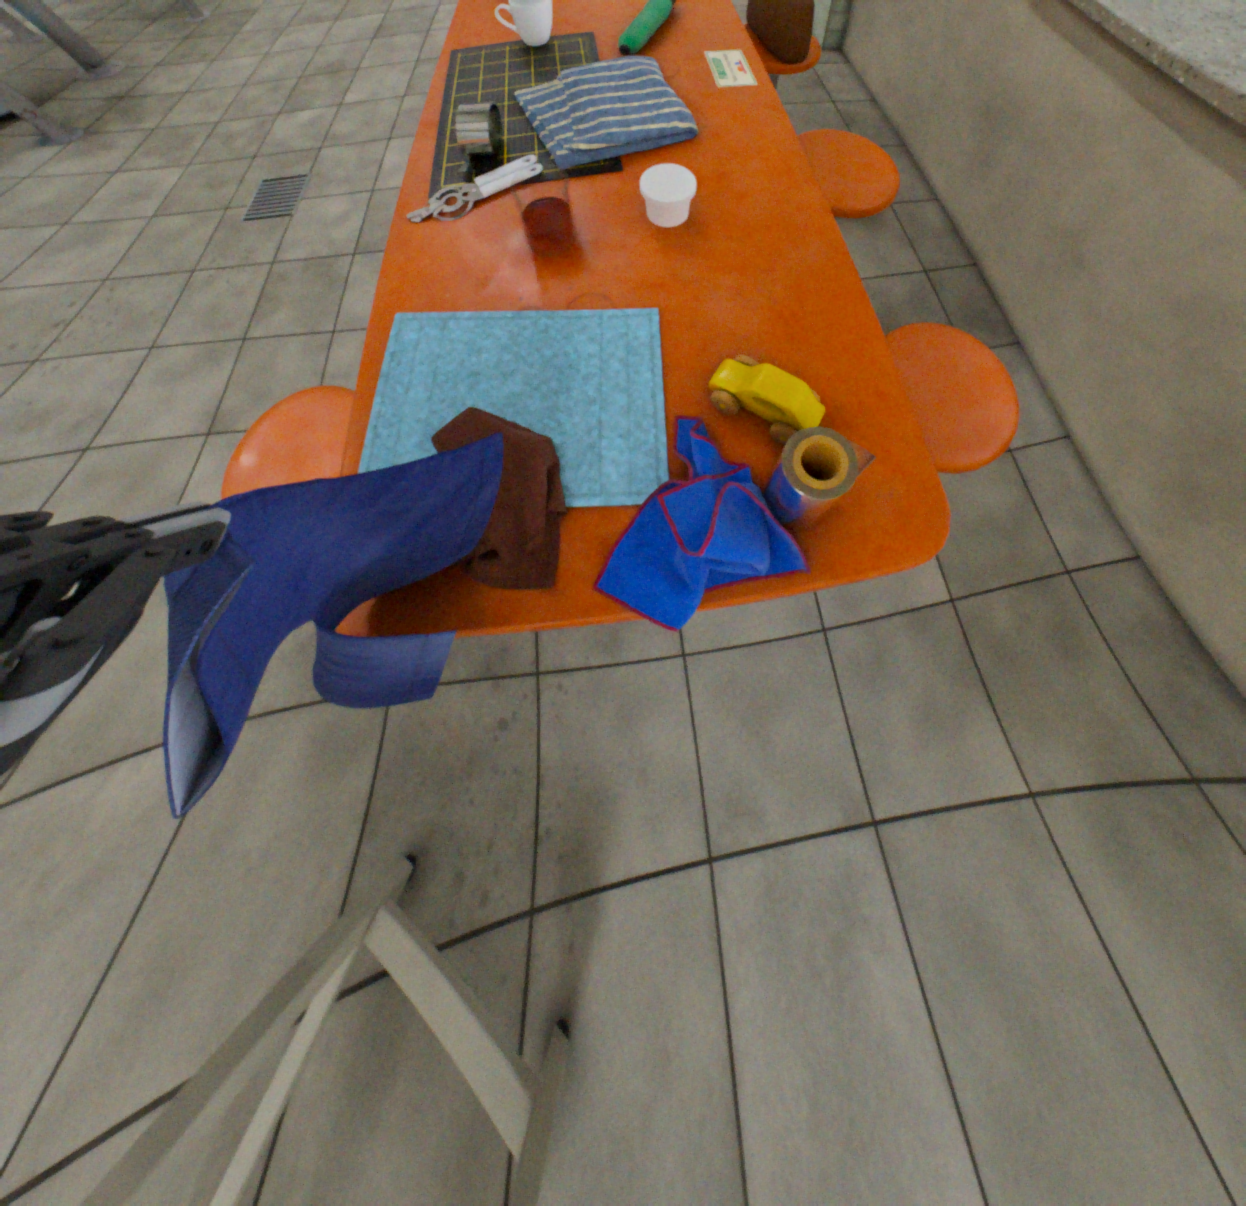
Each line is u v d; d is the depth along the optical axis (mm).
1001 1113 751
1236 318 910
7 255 1686
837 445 459
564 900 814
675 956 788
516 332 669
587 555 509
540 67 1053
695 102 984
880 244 1765
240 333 1501
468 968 786
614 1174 719
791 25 1528
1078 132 1224
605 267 742
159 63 2538
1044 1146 746
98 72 2450
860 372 644
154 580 173
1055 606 1076
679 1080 744
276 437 866
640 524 528
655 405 612
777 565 502
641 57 1033
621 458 571
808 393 570
